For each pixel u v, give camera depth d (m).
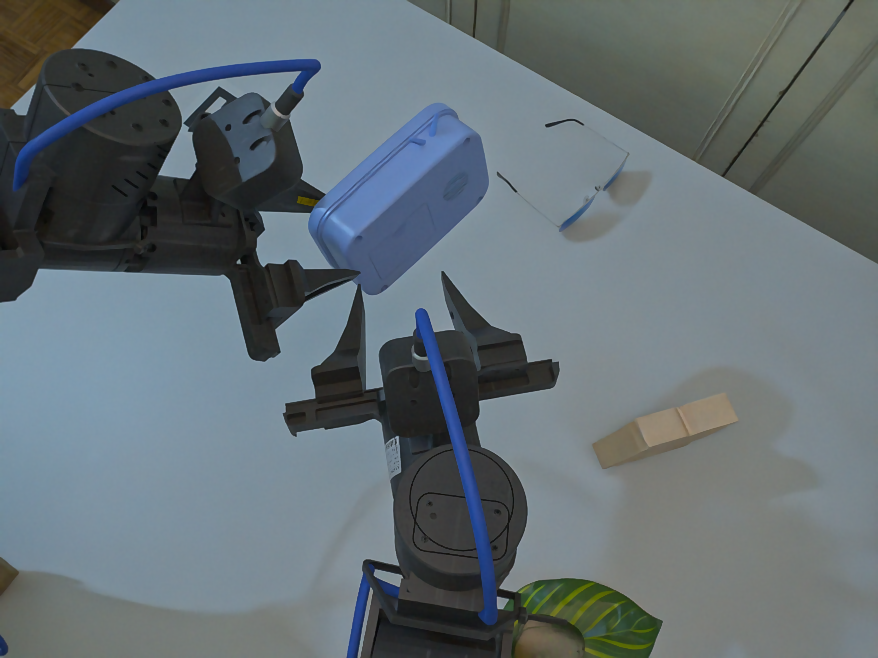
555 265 0.908
